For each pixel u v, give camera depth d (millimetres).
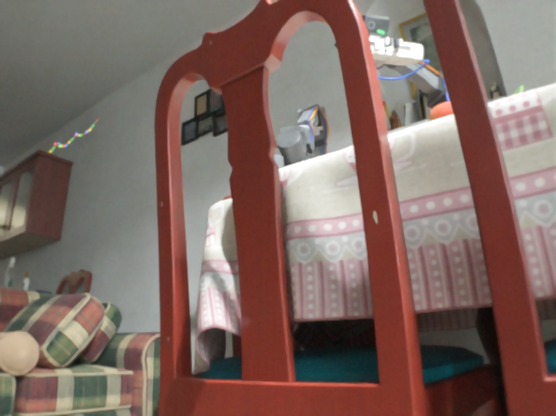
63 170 3035
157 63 2733
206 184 2119
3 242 2948
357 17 513
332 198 558
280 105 1963
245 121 610
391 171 480
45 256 2996
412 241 475
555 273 388
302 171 587
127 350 1607
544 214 403
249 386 515
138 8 2260
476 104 422
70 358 1324
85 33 2414
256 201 578
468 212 448
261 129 590
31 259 3136
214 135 2160
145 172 2473
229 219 682
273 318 530
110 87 2953
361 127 490
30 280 3057
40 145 3633
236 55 626
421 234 471
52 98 3031
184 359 619
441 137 481
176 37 2507
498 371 728
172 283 639
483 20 1549
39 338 1288
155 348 1610
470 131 422
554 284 387
